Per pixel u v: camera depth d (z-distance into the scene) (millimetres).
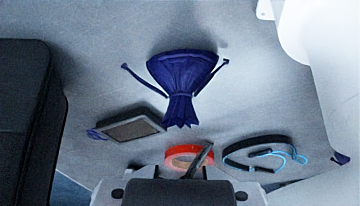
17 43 397
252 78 467
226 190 106
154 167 204
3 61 376
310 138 623
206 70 406
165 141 640
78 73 465
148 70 429
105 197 132
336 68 219
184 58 401
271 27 383
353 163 189
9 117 335
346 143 200
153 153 689
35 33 395
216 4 357
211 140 633
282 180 825
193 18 375
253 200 132
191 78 396
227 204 101
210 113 549
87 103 532
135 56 433
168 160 674
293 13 268
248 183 145
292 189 223
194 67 397
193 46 415
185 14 370
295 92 494
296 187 222
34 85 363
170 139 632
